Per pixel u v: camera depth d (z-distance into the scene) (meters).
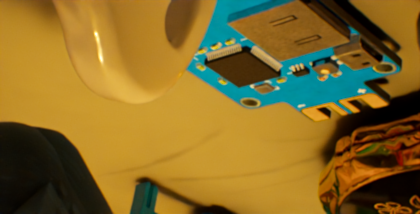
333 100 0.184
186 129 0.221
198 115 0.213
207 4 0.129
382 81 0.184
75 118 0.226
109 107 0.217
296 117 0.206
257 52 0.172
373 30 0.168
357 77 0.175
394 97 0.190
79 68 0.113
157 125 0.222
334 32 0.159
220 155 0.232
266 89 0.183
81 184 0.145
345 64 0.166
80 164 0.146
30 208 0.135
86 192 0.146
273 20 0.158
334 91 0.181
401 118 0.187
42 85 0.212
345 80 0.177
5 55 0.202
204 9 0.129
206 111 0.210
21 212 0.135
